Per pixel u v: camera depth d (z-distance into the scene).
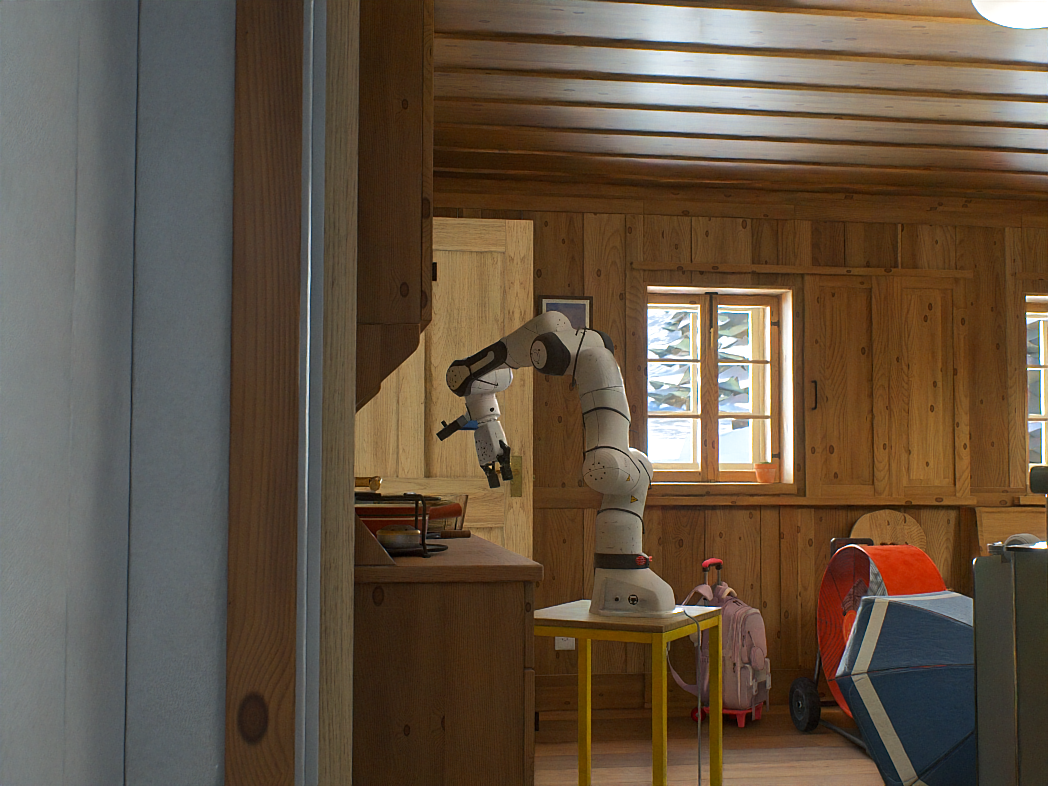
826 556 5.733
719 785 3.101
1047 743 2.682
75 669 0.750
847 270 5.754
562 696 5.500
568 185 5.591
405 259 2.313
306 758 1.168
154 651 0.952
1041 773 2.687
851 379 5.753
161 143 0.972
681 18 3.530
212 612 0.960
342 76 1.281
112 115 0.861
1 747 0.573
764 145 4.931
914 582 4.598
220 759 0.955
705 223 5.721
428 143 2.341
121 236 0.906
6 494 0.577
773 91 4.162
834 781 4.278
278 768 0.949
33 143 0.624
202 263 0.972
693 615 2.977
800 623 5.687
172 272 0.968
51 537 0.677
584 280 5.621
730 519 5.670
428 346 4.721
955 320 5.844
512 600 2.312
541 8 3.456
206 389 0.968
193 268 0.971
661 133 4.747
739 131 4.725
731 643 5.155
